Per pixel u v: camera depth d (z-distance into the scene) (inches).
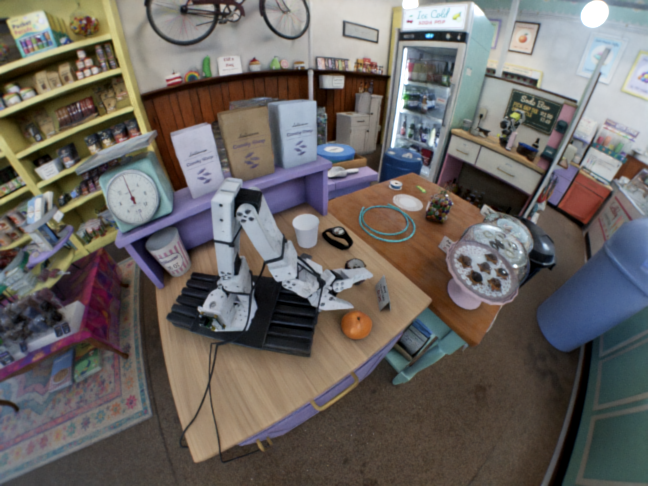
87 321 26.94
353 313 14.92
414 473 24.58
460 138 61.96
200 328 13.45
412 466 25.58
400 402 35.00
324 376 13.20
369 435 30.56
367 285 19.08
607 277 25.57
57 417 20.79
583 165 75.07
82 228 56.07
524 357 38.35
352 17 80.40
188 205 15.71
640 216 34.94
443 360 40.91
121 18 33.67
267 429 14.87
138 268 57.72
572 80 65.63
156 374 35.21
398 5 85.16
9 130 24.45
